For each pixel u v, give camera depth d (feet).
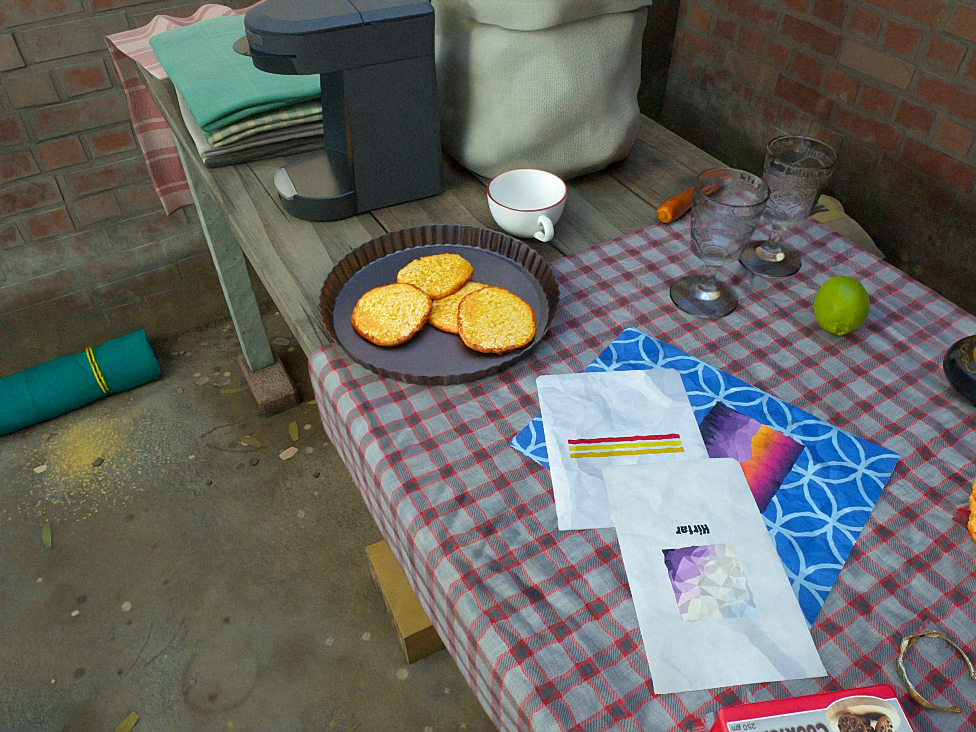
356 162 3.139
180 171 5.729
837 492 2.200
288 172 3.333
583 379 2.537
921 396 2.493
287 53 2.757
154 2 5.662
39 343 6.874
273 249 3.117
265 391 6.724
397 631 5.046
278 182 3.295
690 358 2.618
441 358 2.623
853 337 2.713
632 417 2.417
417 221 3.270
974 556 2.048
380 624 5.355
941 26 6.007
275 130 3.591
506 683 1.836
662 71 8.915
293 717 4.880
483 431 2.384
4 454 6.484
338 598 5.502
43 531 5.899
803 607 1.936
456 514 2.150
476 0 2.991
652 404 2.458
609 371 2.575
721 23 7.981
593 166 3.396
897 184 6.869
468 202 3.382
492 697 1.995
